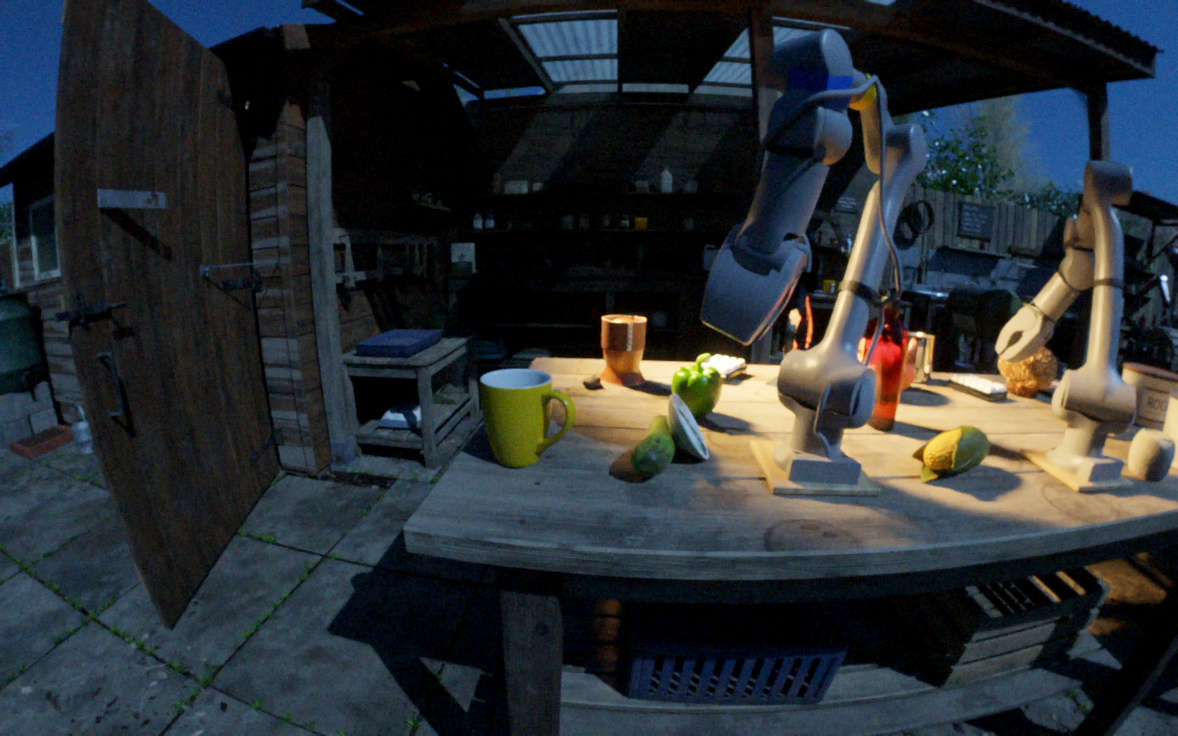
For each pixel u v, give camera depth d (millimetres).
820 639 810
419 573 1442
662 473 529
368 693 949
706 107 3481
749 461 548
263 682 926
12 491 1547
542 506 463
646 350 3629
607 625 931
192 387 1341
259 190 1757
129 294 997
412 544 425
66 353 2317
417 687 984
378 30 1618
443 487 502
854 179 3382
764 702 672
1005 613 714
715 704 695
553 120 3736
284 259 1797
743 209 3652
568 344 3912
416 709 917
